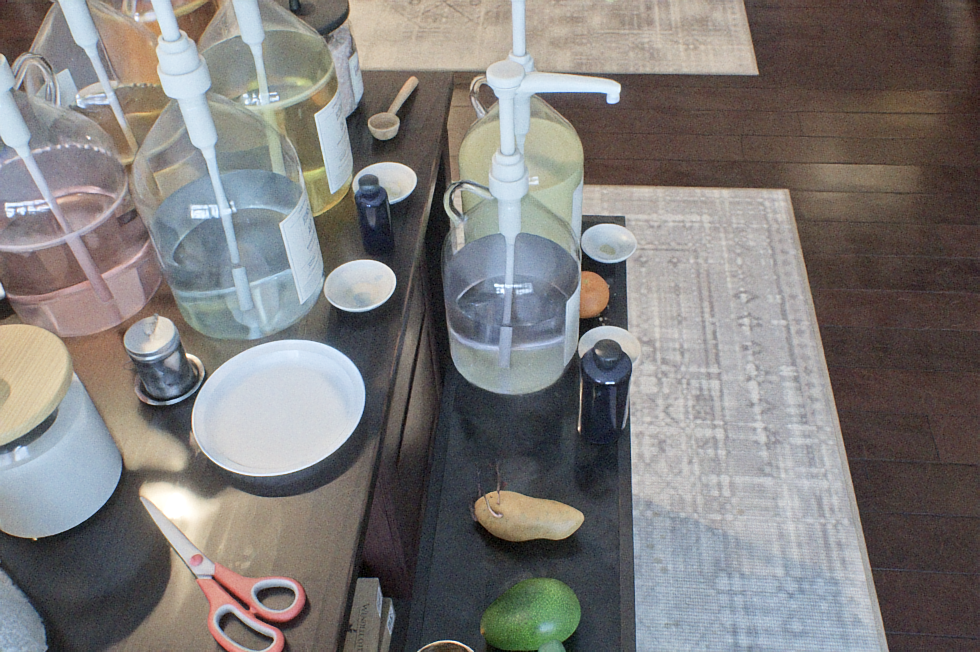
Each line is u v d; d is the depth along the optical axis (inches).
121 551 32.39
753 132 106.57
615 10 126.63
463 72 117.65
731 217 96.26
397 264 41.98
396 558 55.66
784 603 66.98
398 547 54.59
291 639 29.94
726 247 93.16
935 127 105.92
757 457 75.73
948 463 74.90
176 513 33.37
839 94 111.17
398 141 48.47
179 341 36.01
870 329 85.09
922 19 122.32
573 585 38.33
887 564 68.97
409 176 45.36
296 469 33.57
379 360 38.04
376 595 54.70
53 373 30.15
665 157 103.97
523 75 34.98
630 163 103.46
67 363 30.46
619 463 42.36
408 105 50.73
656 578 68.70
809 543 70.19
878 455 75.62
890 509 72.15
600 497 41.18
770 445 76.47
